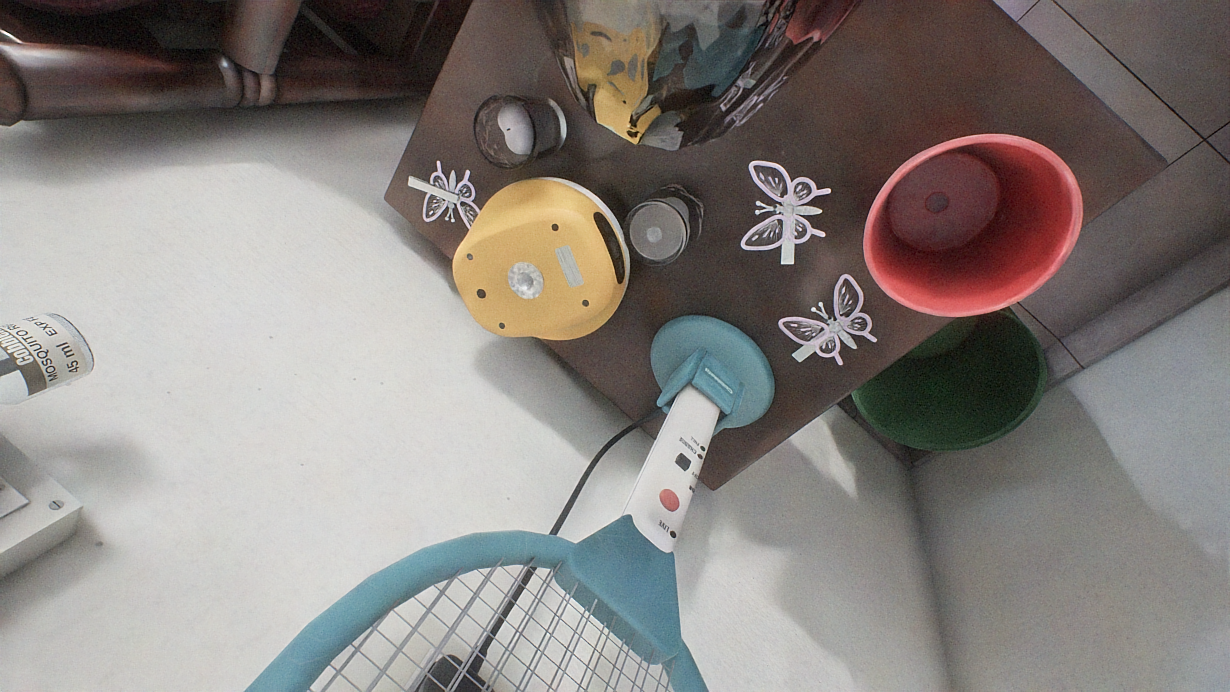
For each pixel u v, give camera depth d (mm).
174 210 459
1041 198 330
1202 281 789
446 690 222
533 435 534
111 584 290
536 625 413
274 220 516
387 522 397
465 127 511
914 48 373
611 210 496
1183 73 759
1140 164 357
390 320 521
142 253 419
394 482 419
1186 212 819
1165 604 555
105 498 312
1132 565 606
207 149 524
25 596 269
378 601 221
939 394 929
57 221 396
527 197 460
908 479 1004
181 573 310
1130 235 854
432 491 433
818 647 578
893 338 457
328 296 496
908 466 1033
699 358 479
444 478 447
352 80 643
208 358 397
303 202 554
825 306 465
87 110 424
